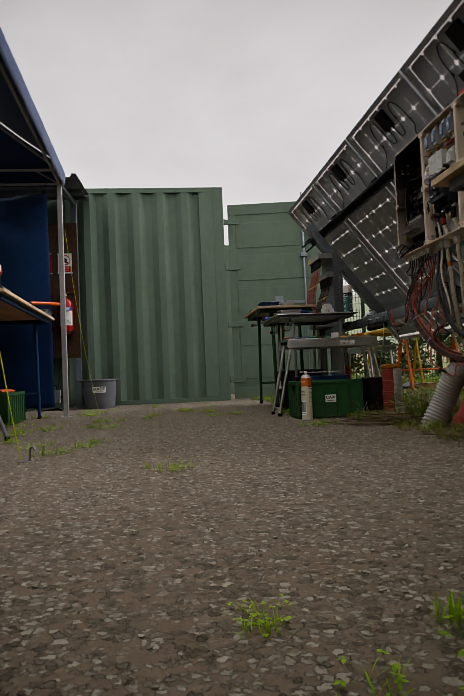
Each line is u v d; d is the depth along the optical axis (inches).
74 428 158.34
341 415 143.76
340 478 67.44
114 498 61.44
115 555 41.32
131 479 72.80
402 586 33.11
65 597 33.62
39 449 110.78
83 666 25.36
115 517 52.85
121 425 161.94
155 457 92.41
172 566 38.36
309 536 44.04
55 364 296.76
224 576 36.02
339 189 207.22
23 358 213.95
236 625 28.87
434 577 34.32
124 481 71.56
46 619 30.45
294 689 22.79
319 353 236.79
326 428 128.22
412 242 138.51
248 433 124.46
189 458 89.60
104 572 37.74
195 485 66.78
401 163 139.03
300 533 44.97
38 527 50.36
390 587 33.04
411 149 134.22
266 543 42.69
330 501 55.66
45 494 65.30
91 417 204.62
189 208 305.95
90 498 61.98
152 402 299.47
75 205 294.88
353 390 159.69
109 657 26.08
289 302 228.70
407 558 37.97
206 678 23.91
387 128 158.70
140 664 25.32
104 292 300.69
